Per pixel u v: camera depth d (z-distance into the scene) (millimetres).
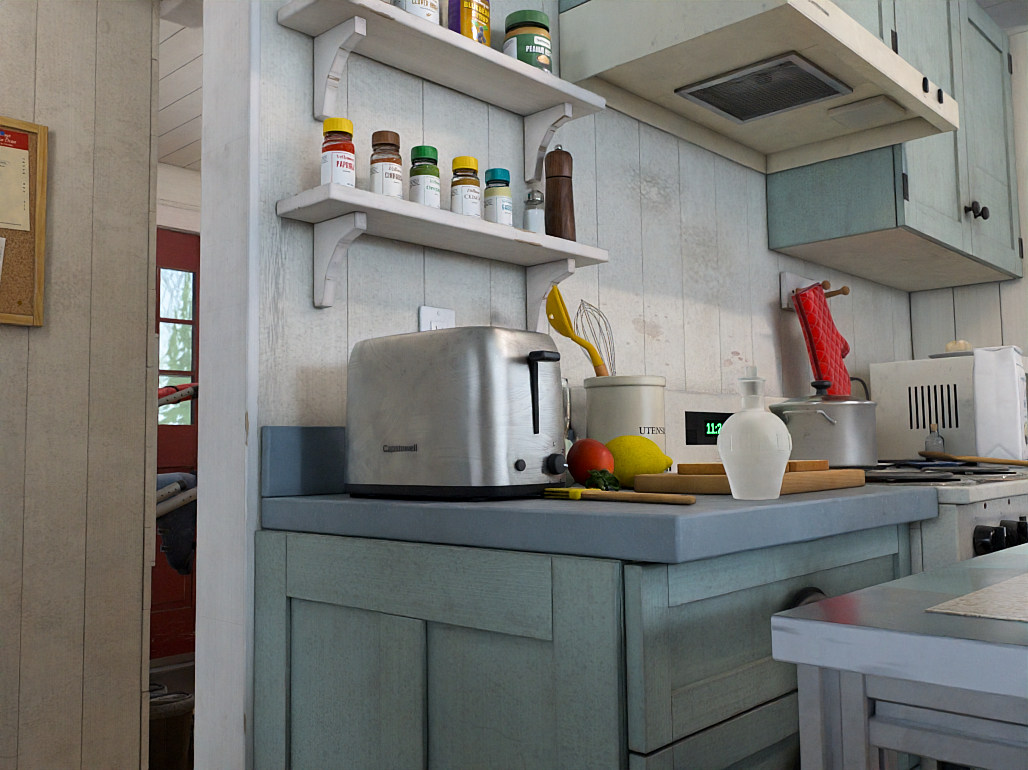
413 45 1294
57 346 2146
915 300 2840
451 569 903
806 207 2135
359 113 1318
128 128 2304
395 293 1345
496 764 860
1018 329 2638
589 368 1666
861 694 505
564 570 805
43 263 2117
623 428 1340
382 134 1242
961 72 2337
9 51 2110
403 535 967
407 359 1043
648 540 756
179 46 3133
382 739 962
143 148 2329
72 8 2222
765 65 1667
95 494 2186
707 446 1810
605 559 786
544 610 819
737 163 2116
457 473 984
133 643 2229
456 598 896
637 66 1682
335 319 1263
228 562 1165
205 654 1193
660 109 1879
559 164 1520
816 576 1011
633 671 762
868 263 2386
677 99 1844
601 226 1721
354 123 1310
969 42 2431
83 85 2229
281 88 1223
